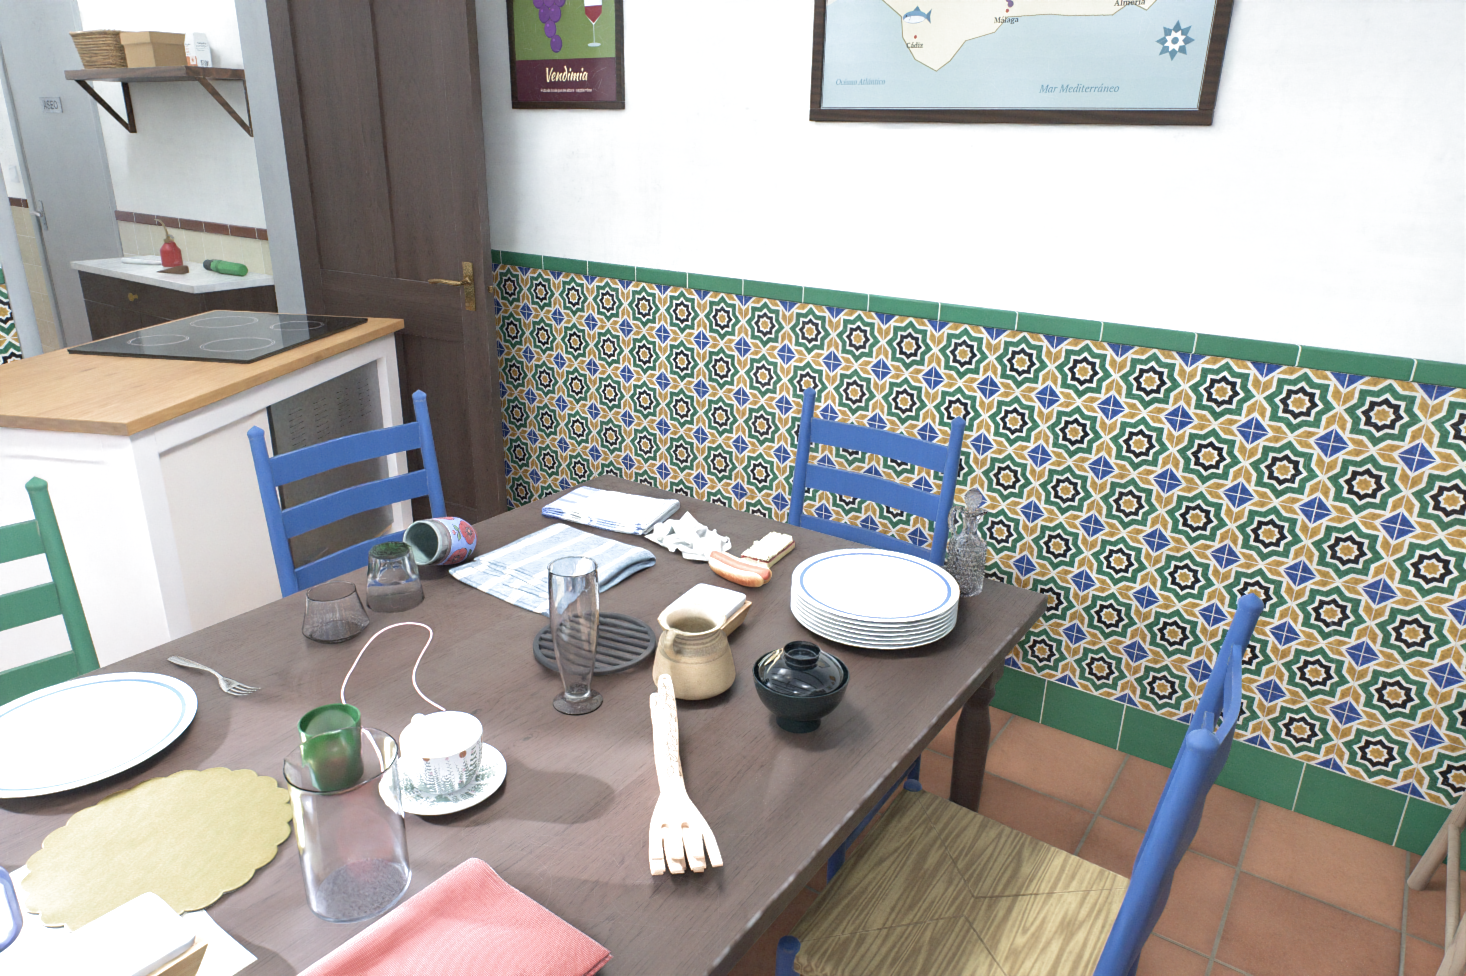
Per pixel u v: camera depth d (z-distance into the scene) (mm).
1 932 840
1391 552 2013
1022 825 2205
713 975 891
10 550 1511
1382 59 1812
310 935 912
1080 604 2437
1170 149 2055
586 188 3013
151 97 4065
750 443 2901
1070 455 2348
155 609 2128
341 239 3275
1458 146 1783
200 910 938
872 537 2141
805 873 1018
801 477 2201
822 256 2602
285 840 1030
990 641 1473
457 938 882
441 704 1282
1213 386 2123
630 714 1269
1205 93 1975
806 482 2210
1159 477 2242
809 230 2604
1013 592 1634
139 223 4394
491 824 1063
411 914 894
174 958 838
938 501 2013
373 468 3042
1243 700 2269
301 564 2687
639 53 2764
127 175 4358
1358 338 1953
